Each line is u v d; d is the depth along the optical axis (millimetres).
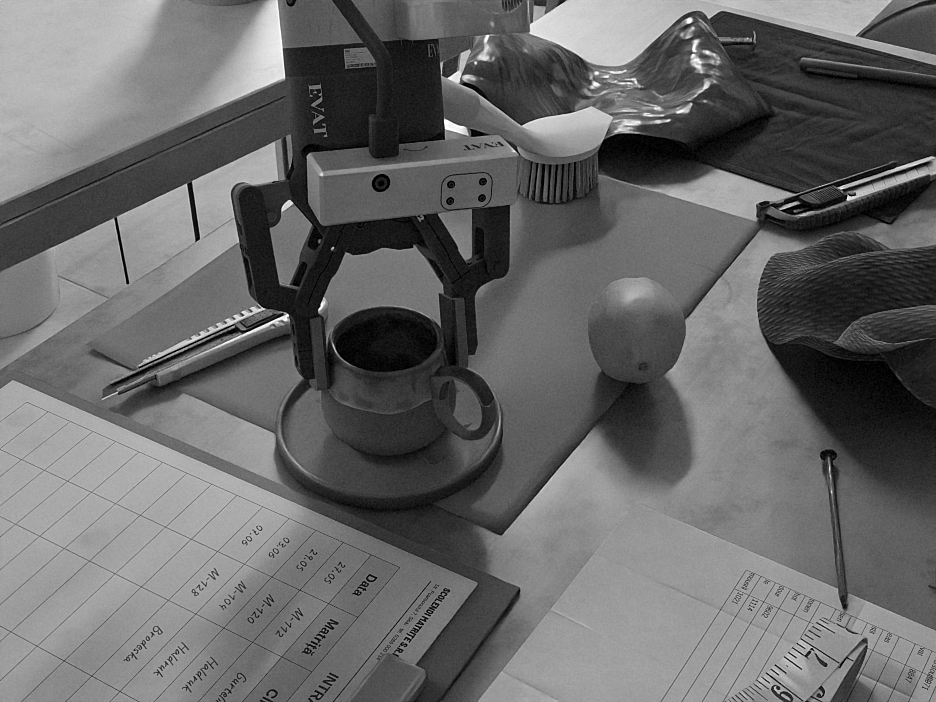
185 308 770
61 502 631
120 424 680
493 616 575
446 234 630
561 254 817
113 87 1041
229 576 592
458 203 561
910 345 667
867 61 1049
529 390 707
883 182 877
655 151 929
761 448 670
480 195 562
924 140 940
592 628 573
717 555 609
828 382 714
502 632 571
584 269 804
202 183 2589
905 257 745
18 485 641
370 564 599
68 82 1048
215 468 651
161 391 707
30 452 661
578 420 687
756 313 767
